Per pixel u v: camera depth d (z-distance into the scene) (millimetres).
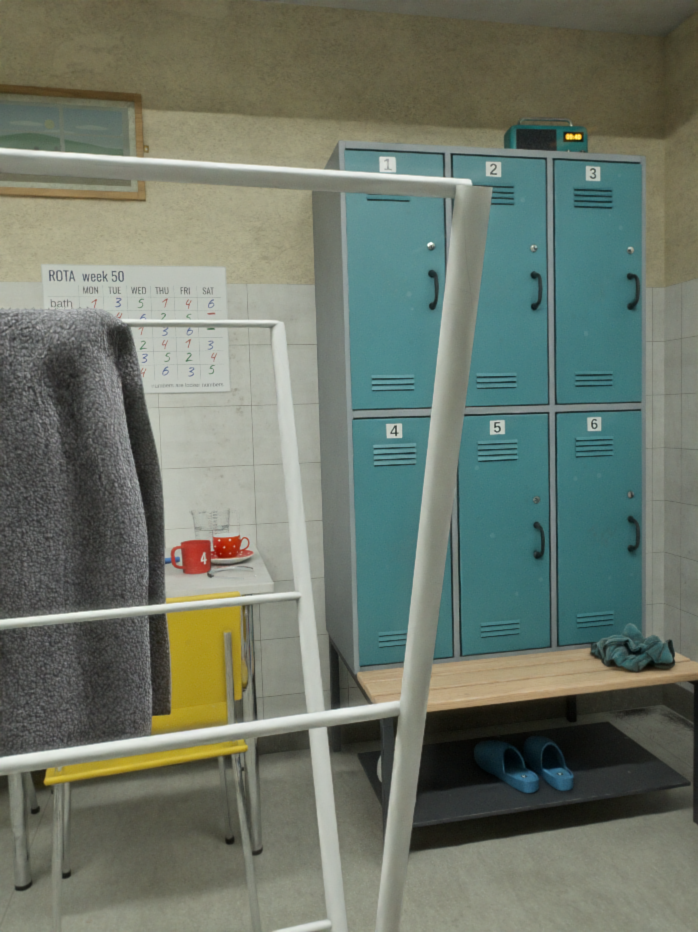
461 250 267
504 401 2121
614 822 2045
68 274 2287
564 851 1917
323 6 2402
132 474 606
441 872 1845
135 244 2329
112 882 1843
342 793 2244
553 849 1927
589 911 1686
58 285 2283
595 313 2163
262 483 2463
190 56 2327
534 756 2119
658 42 2662
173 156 2336
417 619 327
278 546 2489
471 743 2310
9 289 2260
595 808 2119
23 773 1814
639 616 2260
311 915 1700
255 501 2462
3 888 1832
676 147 2629
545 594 2189
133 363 625
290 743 2536
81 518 596
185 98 2332
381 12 2445
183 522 2417
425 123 2501
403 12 2452
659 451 2771
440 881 1809
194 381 2389
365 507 2054
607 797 1983
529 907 1705
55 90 2233
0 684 578
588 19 2531
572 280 2141
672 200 2664
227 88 2357
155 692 651
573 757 2197
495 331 2102
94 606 601
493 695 1846
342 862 1898
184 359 2378
